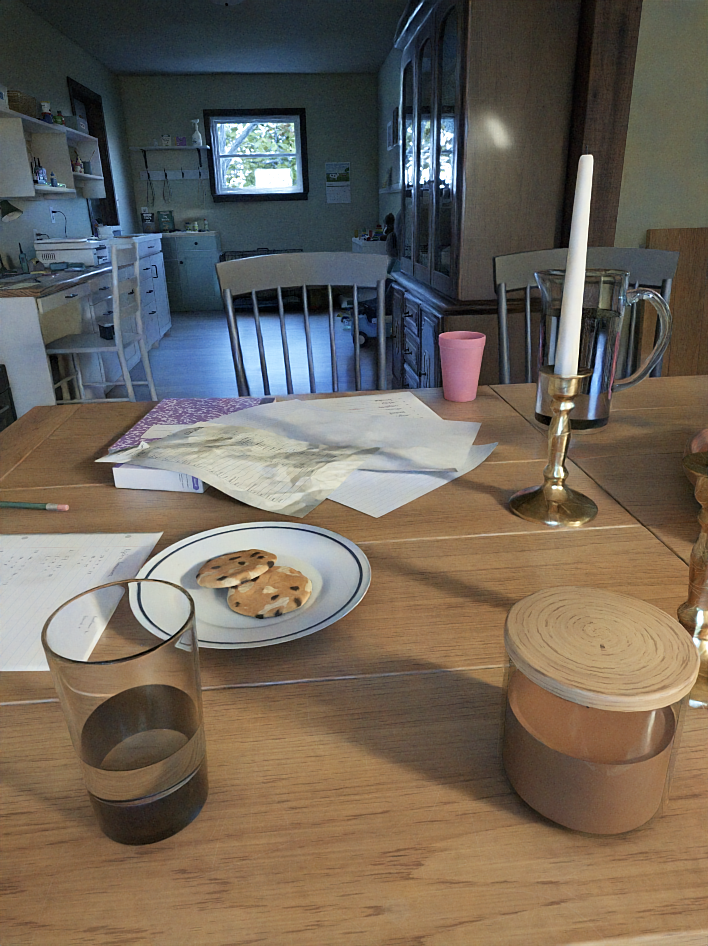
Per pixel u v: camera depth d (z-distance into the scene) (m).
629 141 2.795
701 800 0.354
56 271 3.865
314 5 4.734
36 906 0.308
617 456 0.833
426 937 0.291
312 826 0.345
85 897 0.312
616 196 2.280
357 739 0.400
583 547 0.616
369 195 7.610
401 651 0.479
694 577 0.428
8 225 4.088
